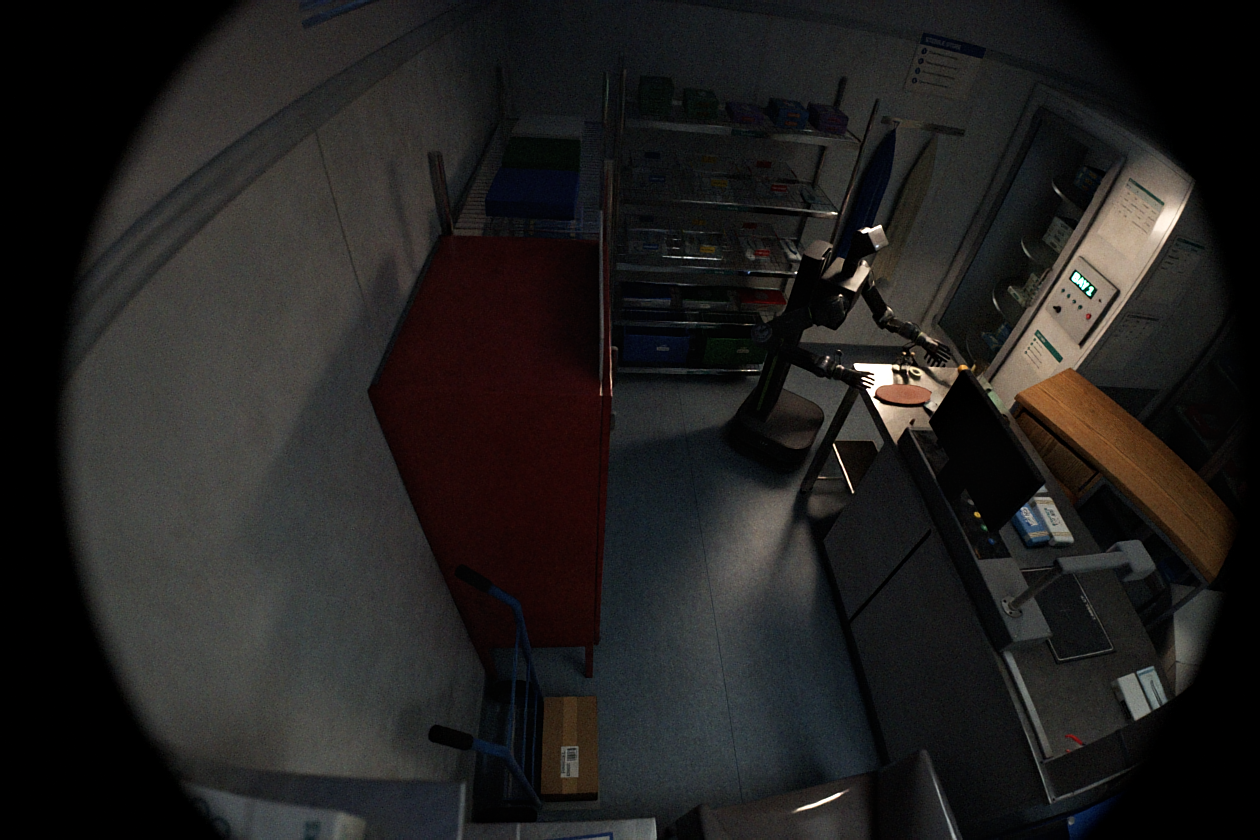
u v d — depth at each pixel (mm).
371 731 893
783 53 2371
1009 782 1275
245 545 560
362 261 875
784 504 2822
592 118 2543
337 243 778
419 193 1157
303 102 626
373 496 948
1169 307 2087
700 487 2847
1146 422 2705
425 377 948
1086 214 2214
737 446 2994
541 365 1001
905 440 1896
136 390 395
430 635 1290
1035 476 1313
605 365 1023
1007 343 2779
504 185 1450
